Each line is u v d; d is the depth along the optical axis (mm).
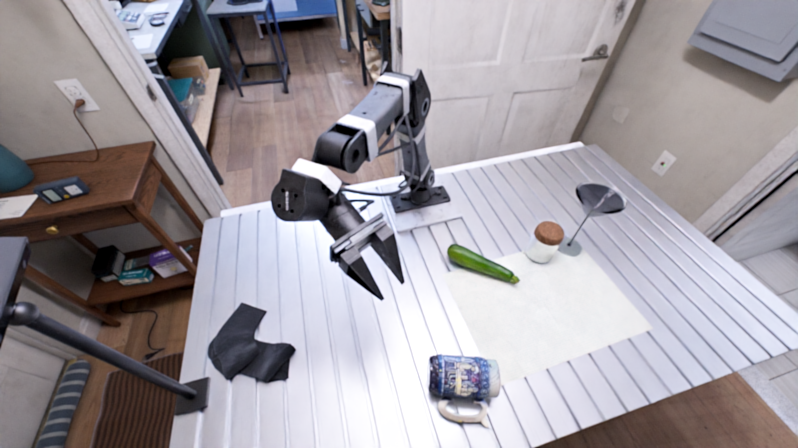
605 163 1150
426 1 1161
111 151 1245
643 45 1512
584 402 645
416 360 701
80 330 1485
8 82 1047
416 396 654
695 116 1368
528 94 1534
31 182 1127
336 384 671
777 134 1134
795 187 1212
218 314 775
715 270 849
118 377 1430
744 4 1061
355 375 681
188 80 2491
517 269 854
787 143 1103
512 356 705
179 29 2866
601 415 635
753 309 775
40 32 980
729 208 1314
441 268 858
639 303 787
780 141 1119
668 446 1255
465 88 1445
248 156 2507
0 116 1108
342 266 501
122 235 1607
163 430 1298
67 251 1521
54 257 1447
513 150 1780
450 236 931
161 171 1347
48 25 974
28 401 1284
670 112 1461
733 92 1227
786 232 1655
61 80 1078
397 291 813
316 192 451
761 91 1150
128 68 1101
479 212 994
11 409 1219
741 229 1405
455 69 1371
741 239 1533
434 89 1422
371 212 996
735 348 714
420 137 739
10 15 936
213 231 949
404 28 1215
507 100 1530
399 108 581
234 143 2624
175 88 2402
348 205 506
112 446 1263
